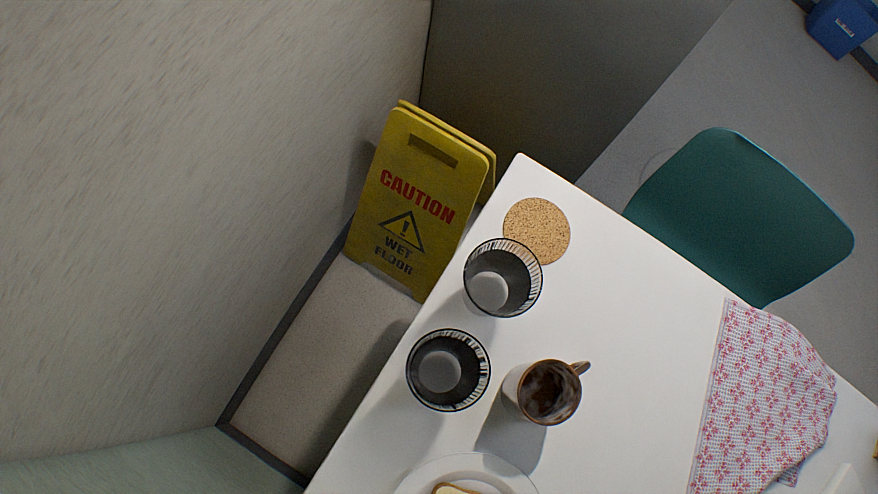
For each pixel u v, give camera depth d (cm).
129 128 37.1
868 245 168.3
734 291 96.9
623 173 158.9
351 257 138.1
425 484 56.7
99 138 33.8
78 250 37.5
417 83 117.2
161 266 54.7
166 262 55.4
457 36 96.6
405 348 63.0
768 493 61.3
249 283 87.7
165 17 33.5
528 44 87.8
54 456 43.7
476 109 116.5
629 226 72.1
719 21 192.6
